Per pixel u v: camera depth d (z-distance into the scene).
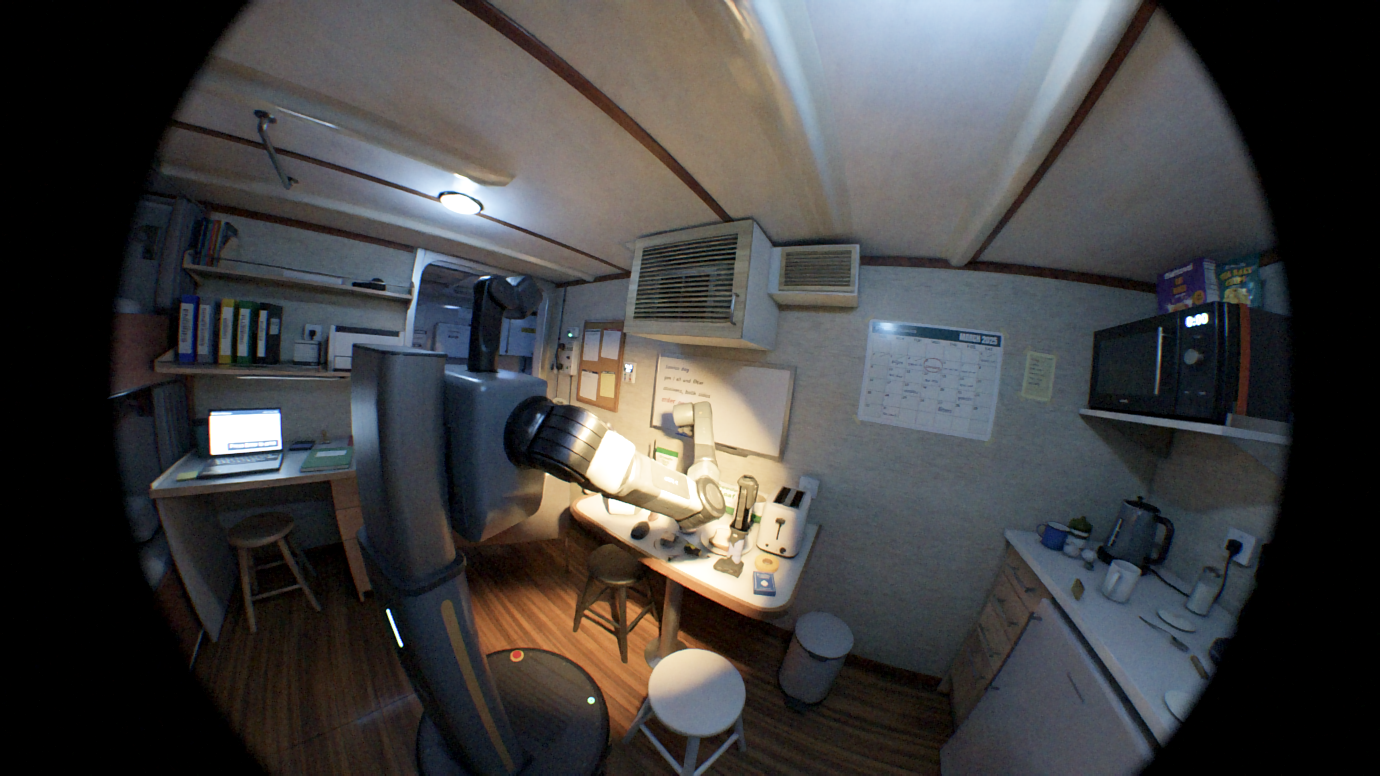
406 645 0.275
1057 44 0.141
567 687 0.652
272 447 0.643
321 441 0.906
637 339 1.728
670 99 0.459
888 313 1.044
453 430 0.378
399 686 0.536
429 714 0.315
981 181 0.475
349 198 0.668
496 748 0.321
